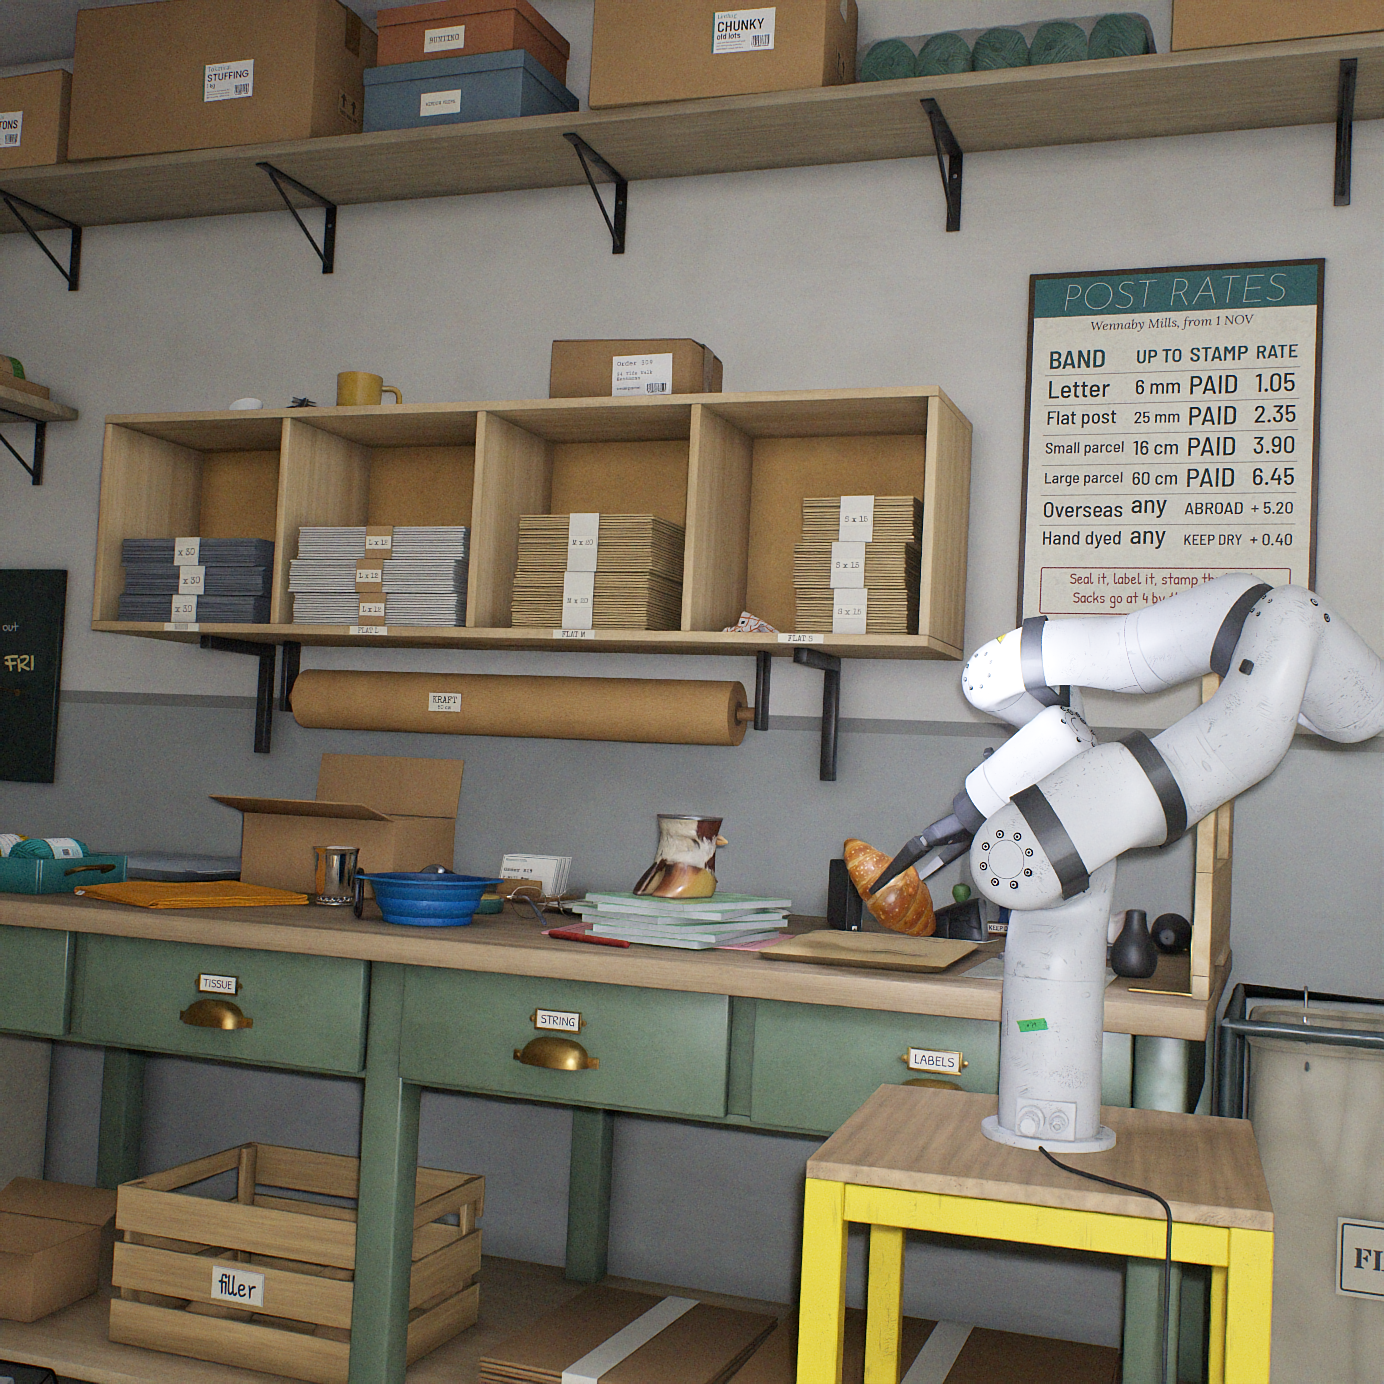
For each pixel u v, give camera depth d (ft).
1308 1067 6.151
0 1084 10.057
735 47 8.414
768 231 9.205
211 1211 7.531
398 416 8.960
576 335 9.572
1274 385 8.207
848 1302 8.685
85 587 10.666
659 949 6.819
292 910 7.726
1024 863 4.883
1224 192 8.373
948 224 8.838
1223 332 8.306
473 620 8.656
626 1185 9.148
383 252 10.052
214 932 7.152
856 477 8.883
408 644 9.434
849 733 8.871
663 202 9.435
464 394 9.800
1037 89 7.986
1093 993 5.090
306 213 10.260
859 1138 5.052
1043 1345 7.580
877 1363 5.831
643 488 9.305
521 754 9.529
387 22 9.214
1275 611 4.783
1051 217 8.667
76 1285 8.201
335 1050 6.968
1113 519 8.436
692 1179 9.020
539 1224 9.312
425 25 9.134
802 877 8.911
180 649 10.384
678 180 9.411
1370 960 7.922
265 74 9.414
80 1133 10.421
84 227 10.848
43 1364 7.448
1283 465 8.169
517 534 9.099
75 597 10.689
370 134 9.133
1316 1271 6.107
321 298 10.185
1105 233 8.566
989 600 8.656
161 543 9.402
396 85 9.172
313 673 9.502
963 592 8.589
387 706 9.240
